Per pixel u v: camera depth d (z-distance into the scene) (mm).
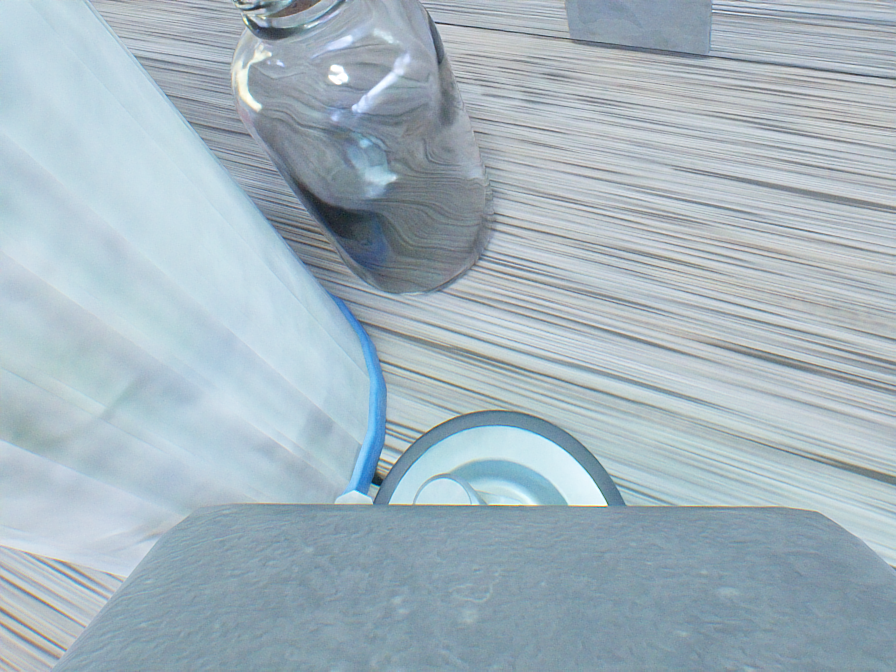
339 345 144
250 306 111
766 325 155
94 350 85
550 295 169
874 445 138
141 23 266
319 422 133
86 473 93
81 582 154
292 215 199
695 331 157
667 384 152
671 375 153
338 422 140
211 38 252
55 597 153
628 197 180
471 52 221
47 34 77
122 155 86
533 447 147
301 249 192
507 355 163
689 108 192
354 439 147
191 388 100
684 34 192
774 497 136
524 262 176
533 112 202
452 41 226
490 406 157
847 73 187
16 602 155
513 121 202
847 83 186
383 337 172
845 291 155
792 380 147
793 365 149
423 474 149
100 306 83
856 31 175
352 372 149
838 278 157
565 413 153
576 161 190
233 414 109
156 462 100
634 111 195
